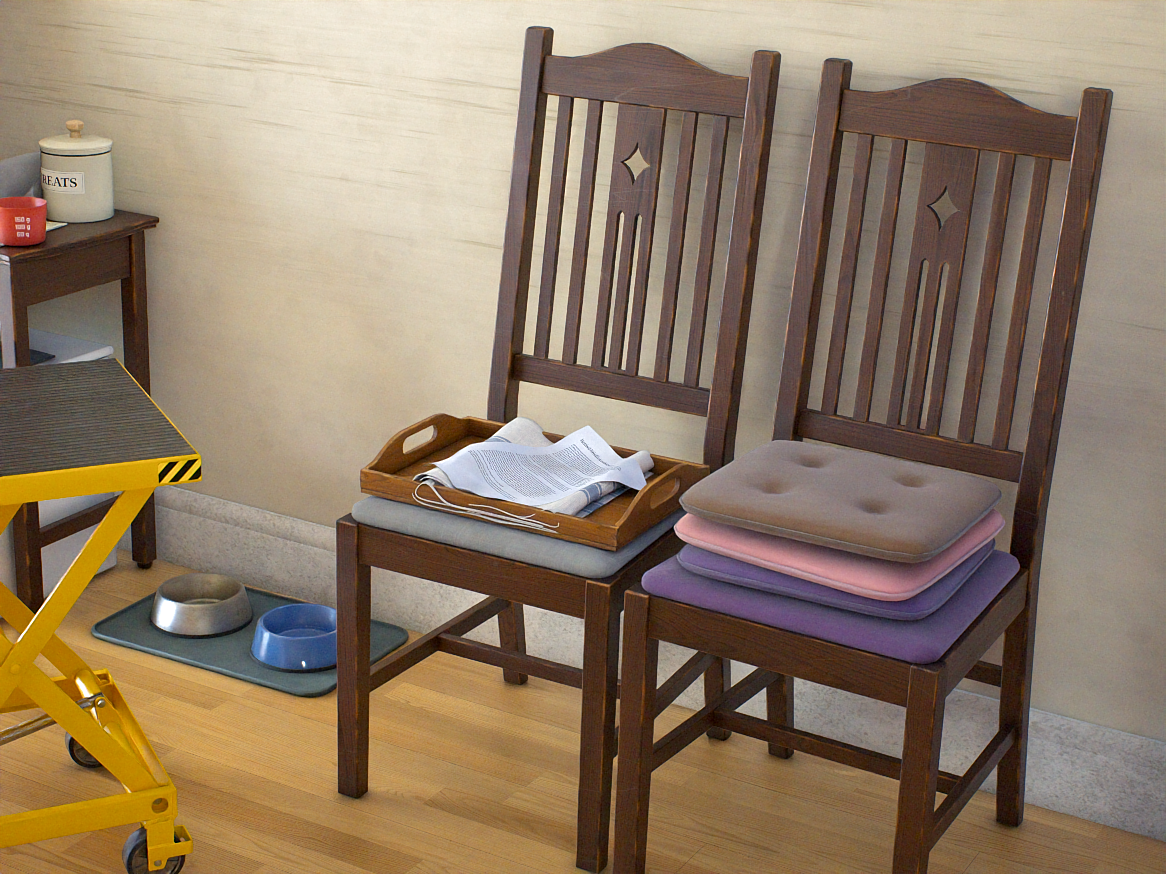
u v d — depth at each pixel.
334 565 3.699
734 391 3.043
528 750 3.231
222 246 3.654
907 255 3.000
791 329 2.974
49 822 2.708
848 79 2.911
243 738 3.237
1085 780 3.062
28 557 3.579
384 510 2.910
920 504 2.655
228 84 3.549
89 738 2.724
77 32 3.691
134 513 2.644
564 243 3.291
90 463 2.566
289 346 3.638
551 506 2.817
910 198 2.973
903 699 2.552
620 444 3.341
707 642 2.682
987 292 2.833
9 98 3.818
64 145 3.569
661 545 2.896
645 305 3.110
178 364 3.784
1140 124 2.778
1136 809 3.033
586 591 2.758
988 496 2.730
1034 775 3.103
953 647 2.587
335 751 3.206
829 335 3.098
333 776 3.129
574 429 3.378
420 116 3.365
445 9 3.286
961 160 2.829
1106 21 2.764
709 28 3.062
